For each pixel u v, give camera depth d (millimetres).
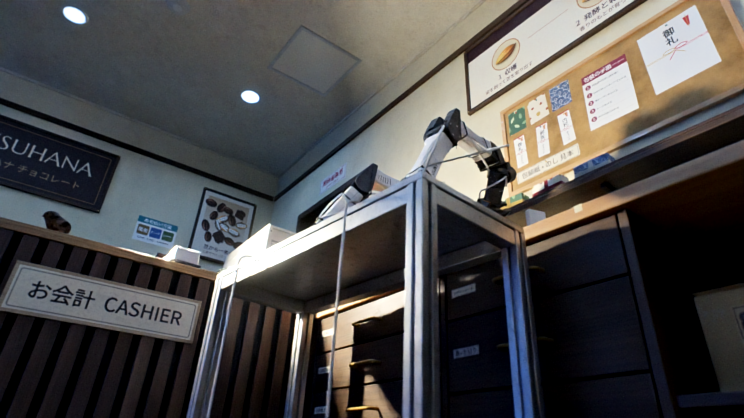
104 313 1374
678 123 1574
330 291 1458
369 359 1404
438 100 2794
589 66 1949
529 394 870
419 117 2898
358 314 1589
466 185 2336
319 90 3503
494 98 2368
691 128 1329
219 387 1498
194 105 3705
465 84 2630
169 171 3915
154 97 3638
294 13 2906
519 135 2141
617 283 916
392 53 3163
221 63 3299
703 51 1575
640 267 893
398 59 3207
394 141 3041
